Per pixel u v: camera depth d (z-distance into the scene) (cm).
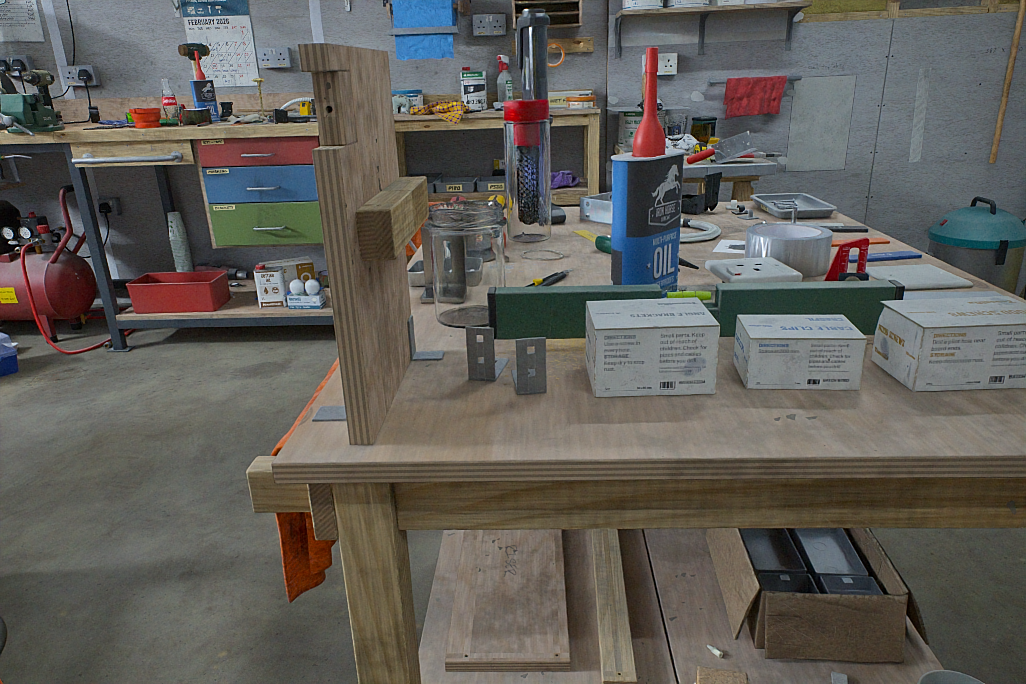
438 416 57.6
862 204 336.5
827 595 95.6
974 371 58.1
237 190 280.9
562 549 118.7
